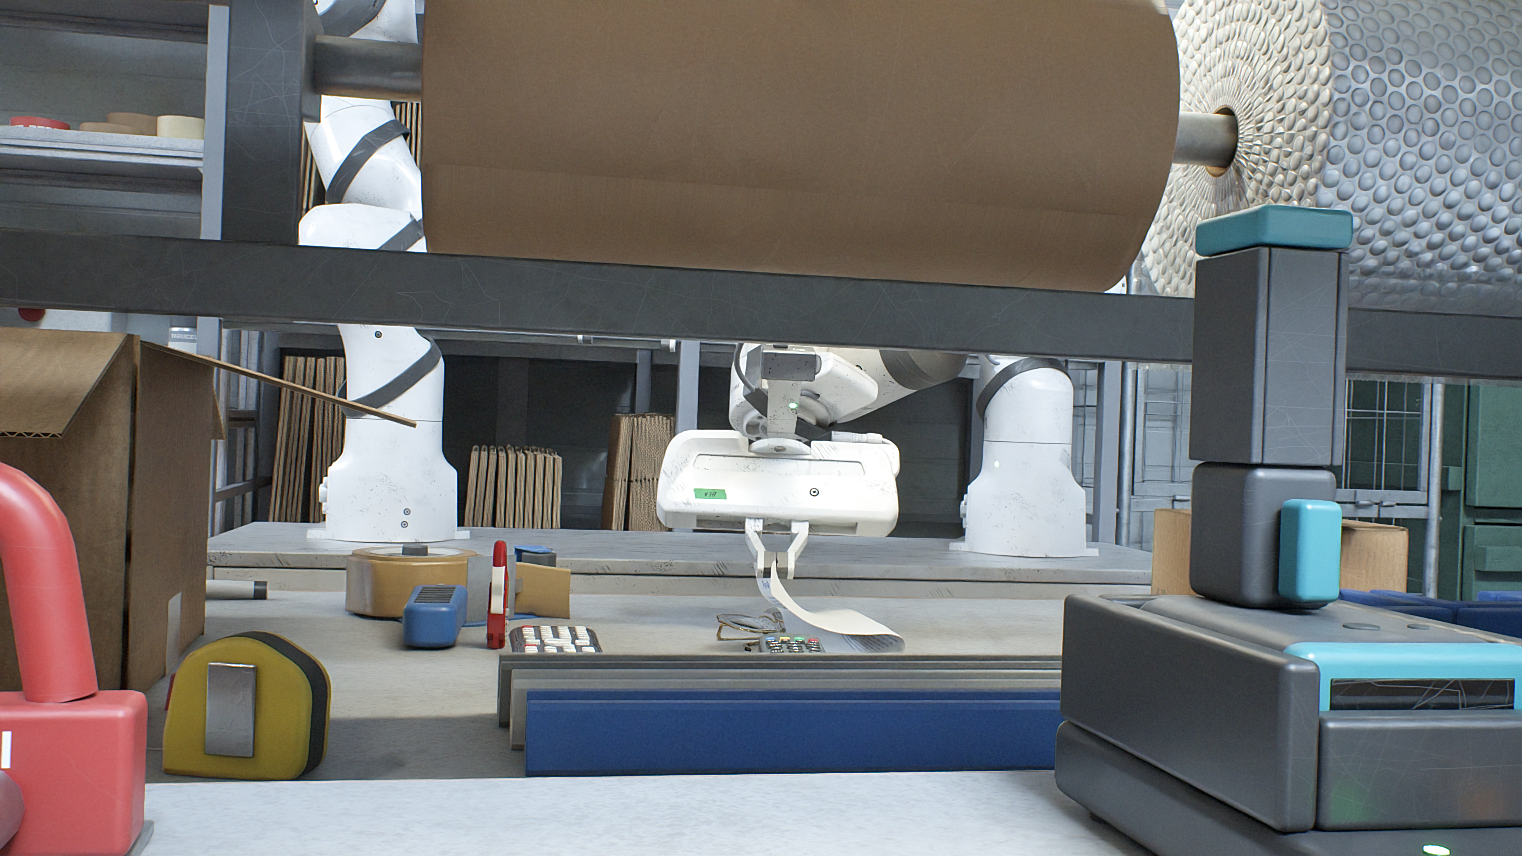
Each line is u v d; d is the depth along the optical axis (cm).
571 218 69.5
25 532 36.1
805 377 107.0
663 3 66.7
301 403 244.7
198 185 307.8
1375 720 34.2
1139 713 40.8
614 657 82.0
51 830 35.9
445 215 68.5
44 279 54.1
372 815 42.8
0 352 69.8
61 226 309.3
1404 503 309.0
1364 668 35.8
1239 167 79.4
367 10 167.2
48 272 54.1
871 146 69.3
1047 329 62.4
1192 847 37.6
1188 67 85.6
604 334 58.9
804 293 60.2
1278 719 33.8
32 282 54.0
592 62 65.8
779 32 67.7
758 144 68.3
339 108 168.7
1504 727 34.8
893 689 74.2
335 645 102.8
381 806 43.8
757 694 72.3
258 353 310.3
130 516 75.2
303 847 39.4
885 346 61.0
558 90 65.7
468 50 64.6
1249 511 42.0
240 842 39.7
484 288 57.4
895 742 70.4
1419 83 71.8
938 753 70.8
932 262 74.7
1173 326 63.6
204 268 55.2
